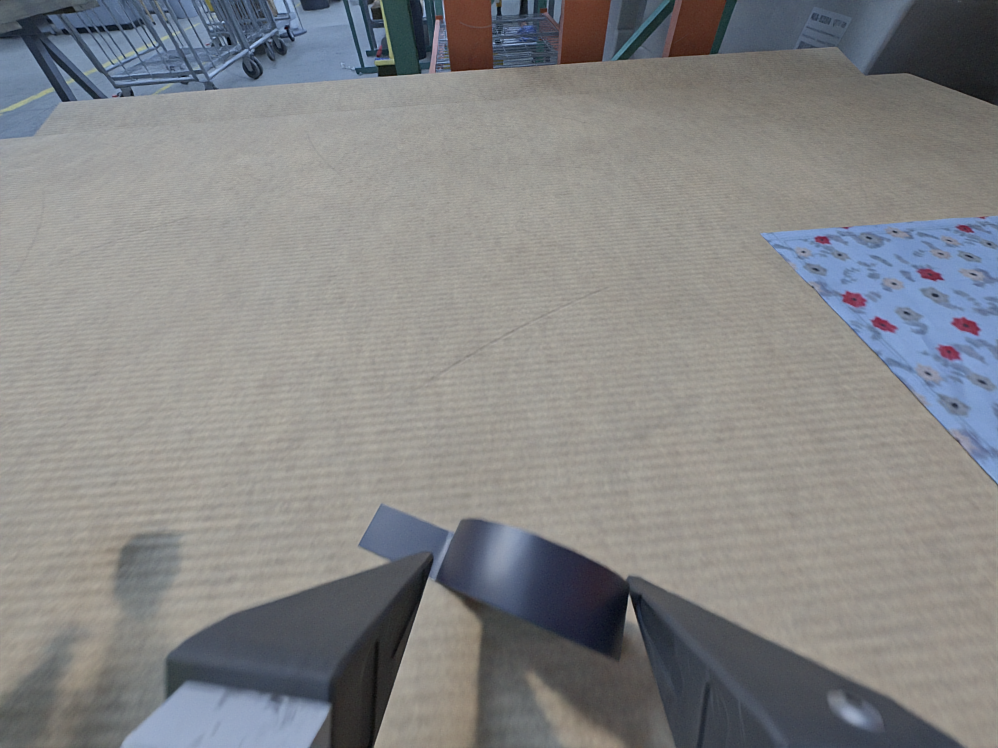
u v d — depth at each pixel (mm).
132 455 160
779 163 307
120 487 151
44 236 280
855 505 136
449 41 472
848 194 272
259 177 329
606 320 200
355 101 440
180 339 204
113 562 133
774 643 67
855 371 173
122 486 151
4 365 197
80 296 232
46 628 121
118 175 345
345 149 360
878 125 349
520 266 233
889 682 105
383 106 434
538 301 212
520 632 116
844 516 133
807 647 111
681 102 406
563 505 140
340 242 258
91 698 110
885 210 257
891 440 151
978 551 125
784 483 142
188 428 168
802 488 140
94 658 116
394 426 164
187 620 121
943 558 124
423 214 277
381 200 293
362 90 450
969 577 120
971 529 129
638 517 136
